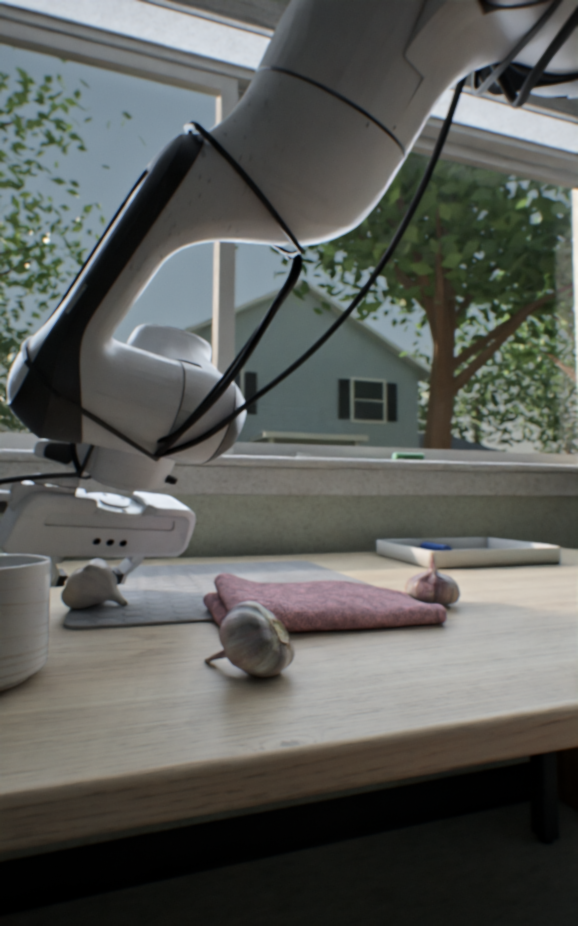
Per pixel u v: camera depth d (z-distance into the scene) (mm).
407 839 1082
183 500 1022
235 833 1017
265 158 286
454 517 1207
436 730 261
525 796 1225
